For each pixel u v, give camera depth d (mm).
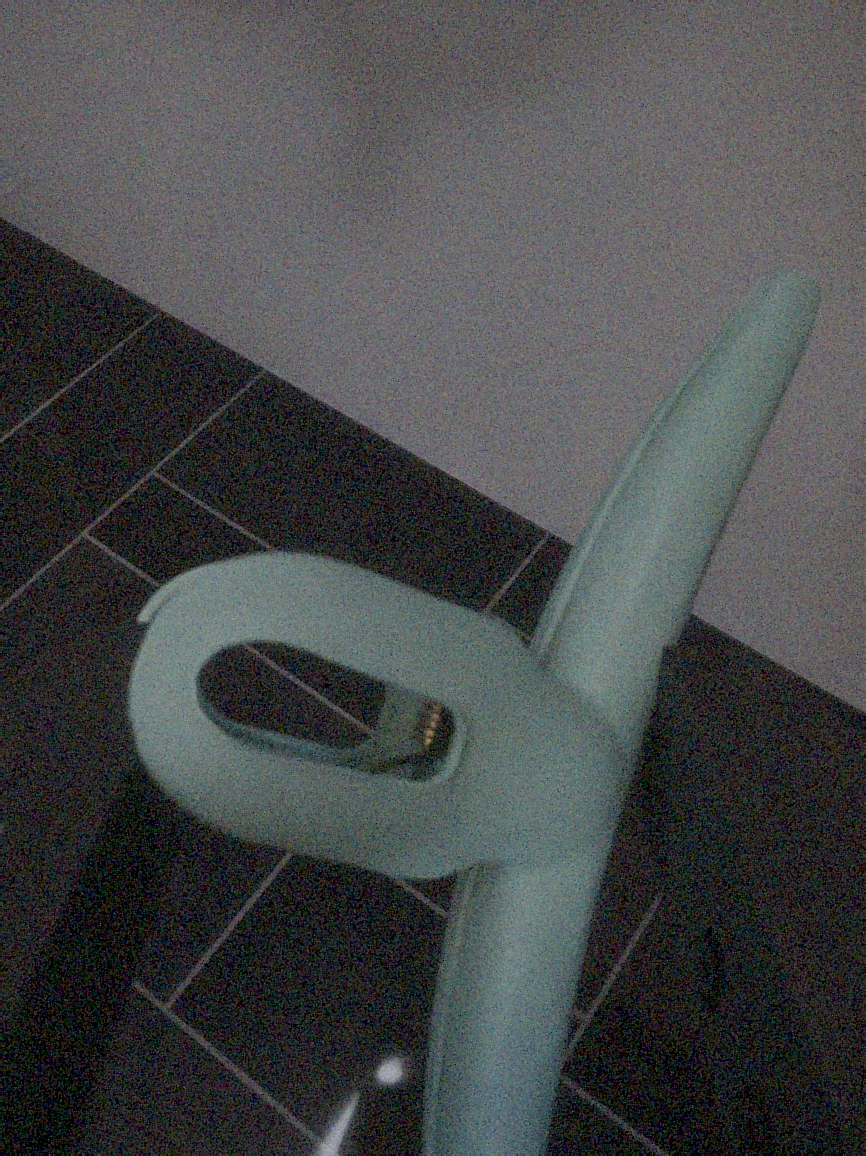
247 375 559
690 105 295
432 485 520
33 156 549
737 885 98
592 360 396
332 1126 364
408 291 436
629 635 133
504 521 508
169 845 123
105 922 99
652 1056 377
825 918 90
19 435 535
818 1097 76
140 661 106
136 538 500
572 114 321
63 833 95
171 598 107
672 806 124
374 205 409
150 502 512
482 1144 127
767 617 445
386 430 529
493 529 505
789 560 410
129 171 502
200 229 500
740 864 97
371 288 450
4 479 519
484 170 360
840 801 106
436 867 120
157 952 395
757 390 142
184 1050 377
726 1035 99
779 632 448
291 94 393
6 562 492
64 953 87
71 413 544
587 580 141
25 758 105
